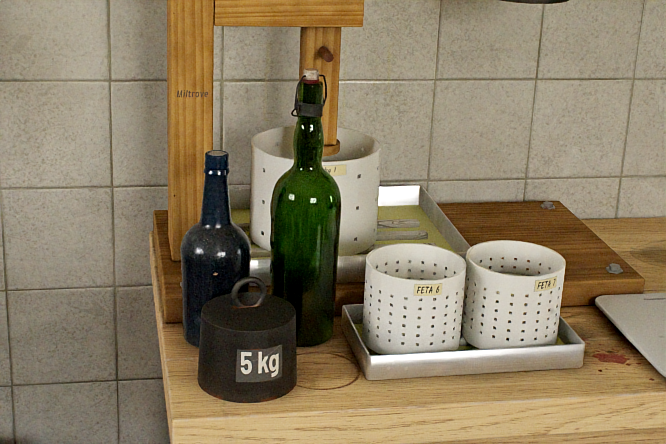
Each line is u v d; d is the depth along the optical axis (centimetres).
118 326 172.4
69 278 168.4
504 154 174.4
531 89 171.6
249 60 162.3
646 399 127.2
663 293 148.4
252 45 161.6
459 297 129.2
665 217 181.1
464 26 166.4
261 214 147.5
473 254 135.8
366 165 145.1
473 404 123.4
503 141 173.6
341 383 126.1
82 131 161.4
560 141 175.3
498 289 128.8
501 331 130.2
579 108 174.0
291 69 163.8
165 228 157.7
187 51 138.0
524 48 169.2
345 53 164.5
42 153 161.4
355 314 138.6
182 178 143.3
